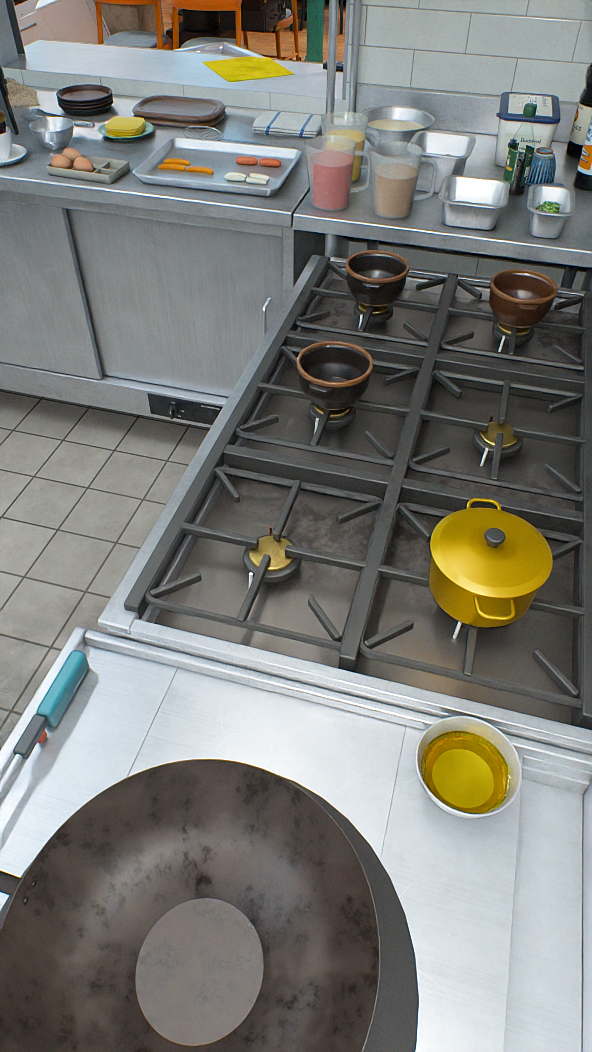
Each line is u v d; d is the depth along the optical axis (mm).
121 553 2195
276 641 1062
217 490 1260
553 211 1702
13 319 2315
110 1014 703
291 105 2324
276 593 1124
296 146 2118
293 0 5315
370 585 1063
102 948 740
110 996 715
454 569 965
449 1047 723
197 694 1001
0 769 901
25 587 2099
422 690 956
